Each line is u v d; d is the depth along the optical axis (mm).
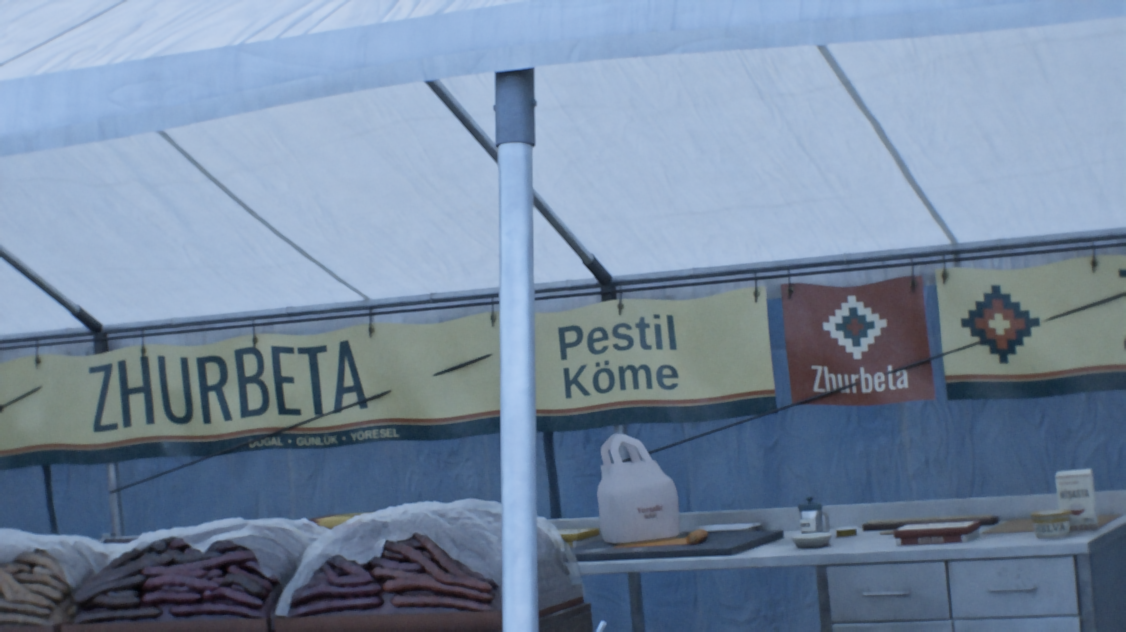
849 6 2867
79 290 8767
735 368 7913
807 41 2879
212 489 8894
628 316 8044
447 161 7602
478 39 3077
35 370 9074
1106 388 7405
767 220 7630
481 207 7838
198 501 8908
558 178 7595
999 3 2792
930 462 7769
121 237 8315
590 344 8102
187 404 8796
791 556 6988
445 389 8359
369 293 8465
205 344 8824
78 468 9135
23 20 3892
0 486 9311
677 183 7491
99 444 8948
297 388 8594
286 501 8763
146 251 8372
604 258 8028
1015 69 6719
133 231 8238
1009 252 7571
